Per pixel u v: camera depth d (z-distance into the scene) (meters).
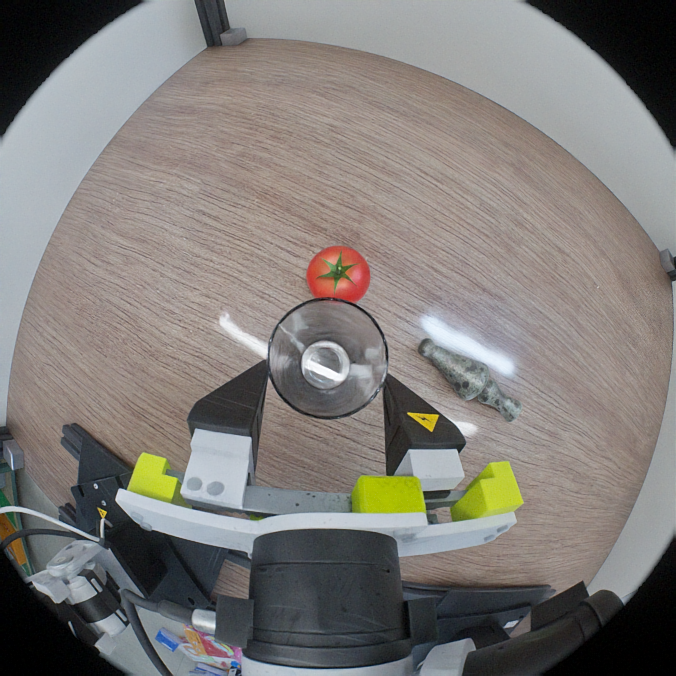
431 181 0.330
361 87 0.344
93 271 0.305
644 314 0.334
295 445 0.298
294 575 0.070
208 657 0.884
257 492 0.101
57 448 0.280
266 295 0.310
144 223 0.313
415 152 0.334
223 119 0.331
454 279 0.319
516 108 0.342
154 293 0.306
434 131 0.340
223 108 0.333
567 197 0.343
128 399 0.294
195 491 0.092
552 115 0.304
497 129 0.348
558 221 0.336
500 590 0.252
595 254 0.336
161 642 0.888
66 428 0.257
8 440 0.253
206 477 0.098
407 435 0.122
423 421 0.130
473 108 0.351
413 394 0.153
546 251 0.329
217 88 0.338
